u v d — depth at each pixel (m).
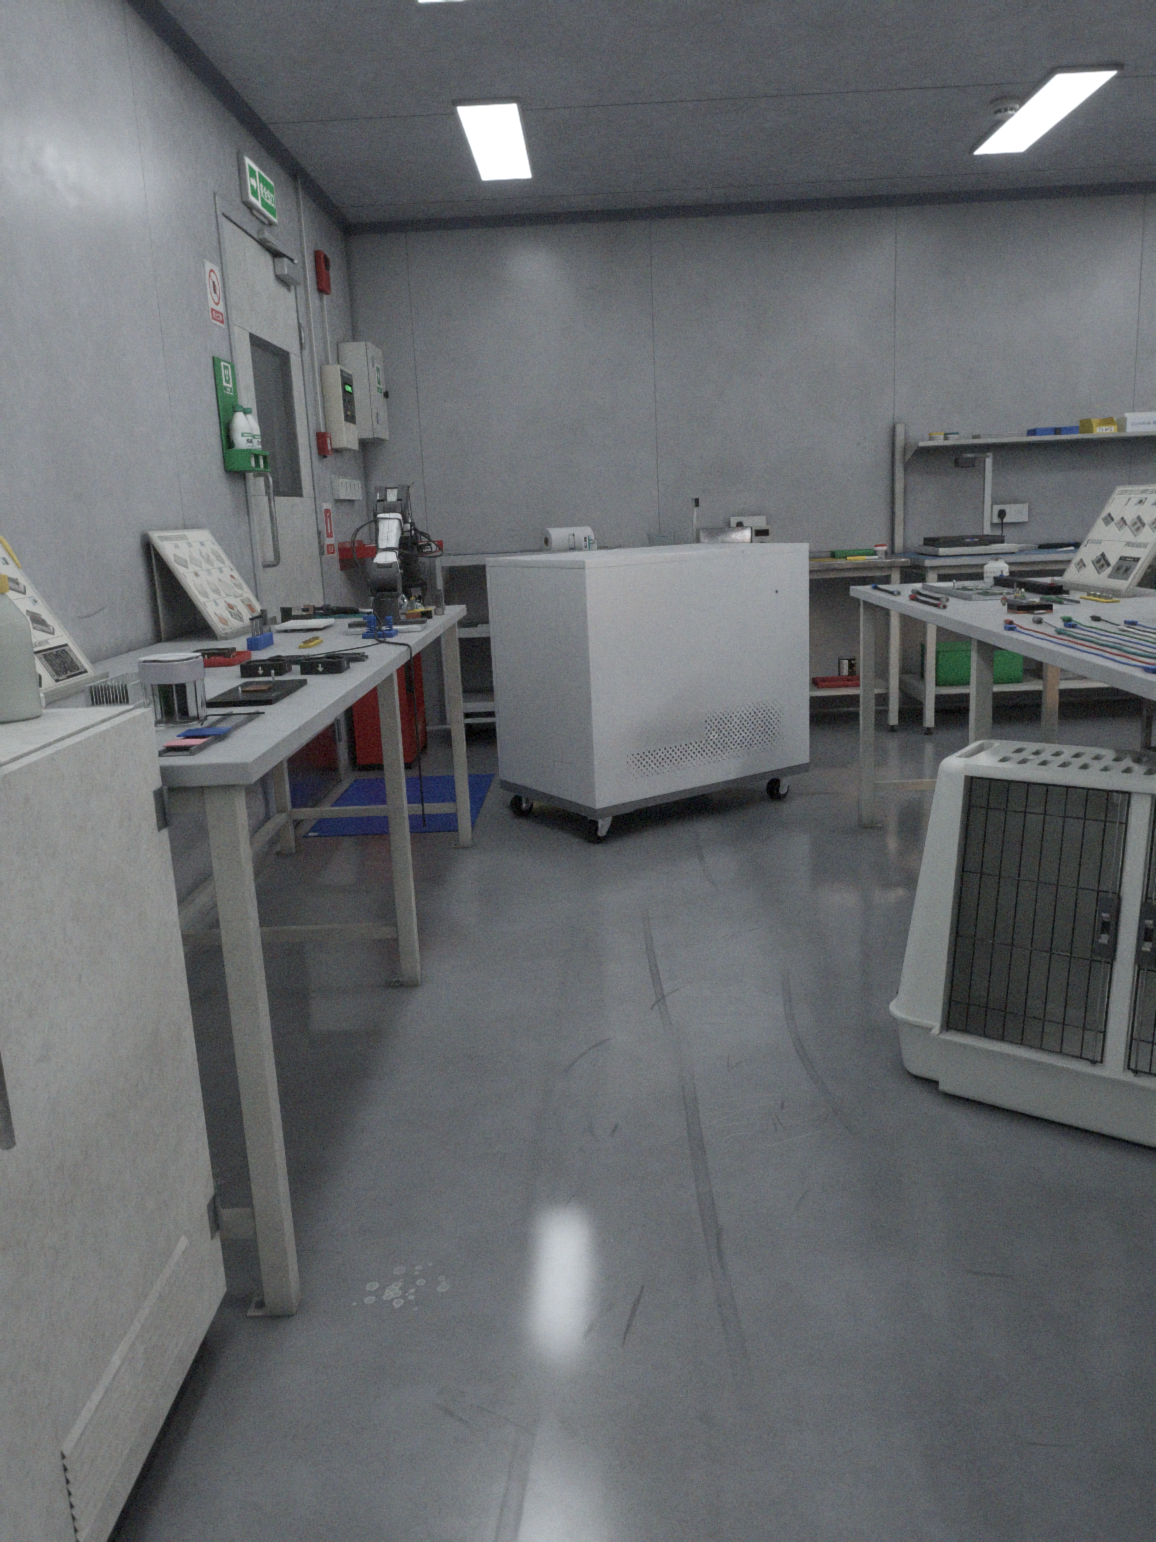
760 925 3.057
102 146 2.799
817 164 4.893
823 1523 1.265
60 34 2.598
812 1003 2.570
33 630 2.122
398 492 3.211
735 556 3.963
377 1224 1.839
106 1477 1.182
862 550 5.774
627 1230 1.794
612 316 5.610
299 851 3.946
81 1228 1.160
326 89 3.783
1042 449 5.721
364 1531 1.282
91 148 2.736
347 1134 2.113
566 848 3.835
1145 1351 1.494
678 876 3.492
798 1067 2.283
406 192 5.024
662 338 5.629
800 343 5.627
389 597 3.017
